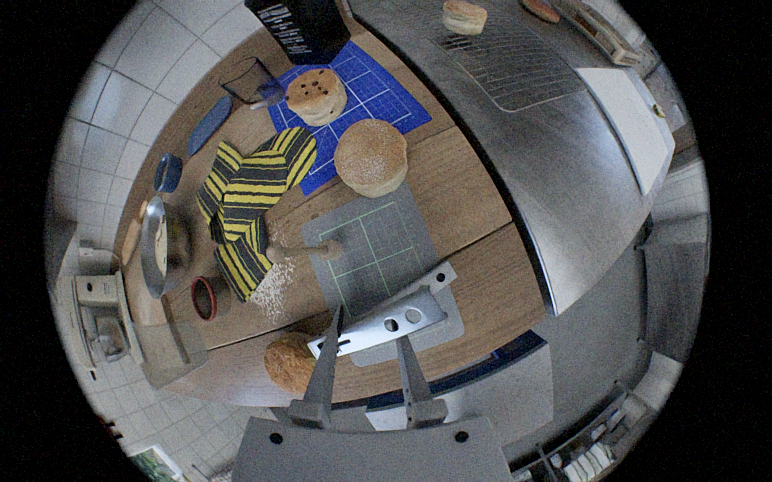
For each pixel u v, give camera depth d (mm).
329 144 236
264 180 242
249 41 226
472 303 198
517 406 294
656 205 520
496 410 304
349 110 234
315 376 100
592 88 156
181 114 269
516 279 191
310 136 239
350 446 56
